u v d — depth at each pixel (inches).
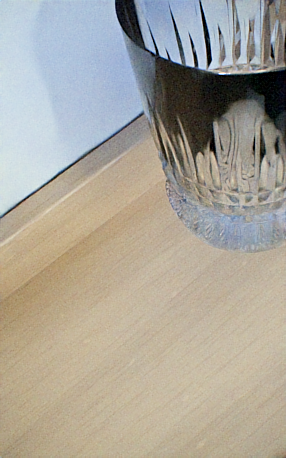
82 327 15.80
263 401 14.73
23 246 15.23
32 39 12.12
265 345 15.29
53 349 15.62
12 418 14.97
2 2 11.07
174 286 16.07
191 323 15.65
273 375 14.97
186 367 15.21
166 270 16.27
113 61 14.03
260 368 15.06
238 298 15.82
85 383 15.21
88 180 15.20
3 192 14.59
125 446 14.53
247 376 15.01
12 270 15.59
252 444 14.34
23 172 14.58
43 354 15.58
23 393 15.21
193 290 16.00
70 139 14.88
